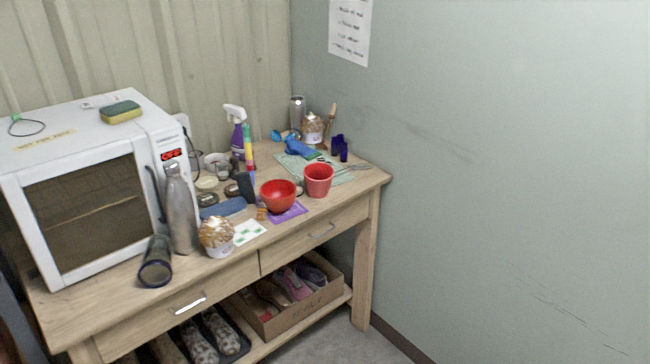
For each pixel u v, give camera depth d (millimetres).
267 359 2047
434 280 1733
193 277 1245
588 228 1183
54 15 1289
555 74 1107
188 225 1261
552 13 1062
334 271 2093
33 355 1165
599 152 1092
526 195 1290
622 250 1135
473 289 1589
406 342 2029
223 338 1844
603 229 1153
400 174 1667
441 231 1608
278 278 2137
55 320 1119
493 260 1471
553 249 1285
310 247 1594
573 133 1124
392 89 1545
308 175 1575
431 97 1427
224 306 2053
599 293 1225
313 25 1745
